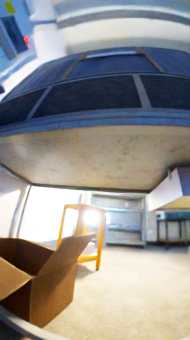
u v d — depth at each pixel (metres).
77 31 1.315
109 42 1.467
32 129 0.358
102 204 2.917
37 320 0.192
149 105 0.314
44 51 1.069
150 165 0.517
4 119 0.467
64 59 0.889
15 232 0.886
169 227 2.364
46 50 1.100
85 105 0.370
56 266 0.332
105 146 0.433
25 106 0.475
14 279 0.219
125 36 1.327
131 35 1.291
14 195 0.912
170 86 0.359
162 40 1.229
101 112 0.333
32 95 0.526
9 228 0.826
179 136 0.328
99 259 0.929
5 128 0.409
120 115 0.307
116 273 0.842
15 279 0.220
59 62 0.866
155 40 1.268
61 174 0.756
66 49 1.610
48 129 0.338
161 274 0.763
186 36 0.989
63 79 0.542
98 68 0.576
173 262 1.041
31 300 0.210
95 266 0.985
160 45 1.323
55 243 1.565
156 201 0.667
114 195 2.624
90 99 0.384
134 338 0.161
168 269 0.855
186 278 0.591
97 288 0.578
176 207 0.726
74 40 1.469
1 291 0.161
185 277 0.612
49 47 1.140
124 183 0.773
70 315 0.302
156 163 0.494
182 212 1.982
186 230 2.189
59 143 0.447
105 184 0.835
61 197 1.823
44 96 0.476
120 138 0.382
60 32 1.285
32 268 0.549
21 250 0.623
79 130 0.326
